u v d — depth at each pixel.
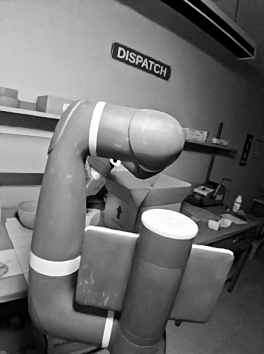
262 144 3.194
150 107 1.747
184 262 0.292
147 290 0.296
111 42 1.393
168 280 0.289
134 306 0.312
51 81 1.259
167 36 1.635
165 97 1.807
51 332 0.394
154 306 0.299
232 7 1.491
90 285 0.359
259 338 1.576
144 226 0.295
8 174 1.272
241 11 1.510
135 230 1.118
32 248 0.399
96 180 0.834
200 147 2.287
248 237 1.904
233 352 1.434
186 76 1.876
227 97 2.321
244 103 2.564
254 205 3.537
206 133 1.875
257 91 2.680
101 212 1.502
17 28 1.062
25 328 1.189
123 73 1.518
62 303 0.397
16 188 1.296
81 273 0.357
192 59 1.859
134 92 1.618
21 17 1.053
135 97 1.636
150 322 0.306
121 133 0.354
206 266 0.340
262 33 1.748
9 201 1.292
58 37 1.200
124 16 1.386
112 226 1.250
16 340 1.095
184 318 0.368
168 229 0.274
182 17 1.661
